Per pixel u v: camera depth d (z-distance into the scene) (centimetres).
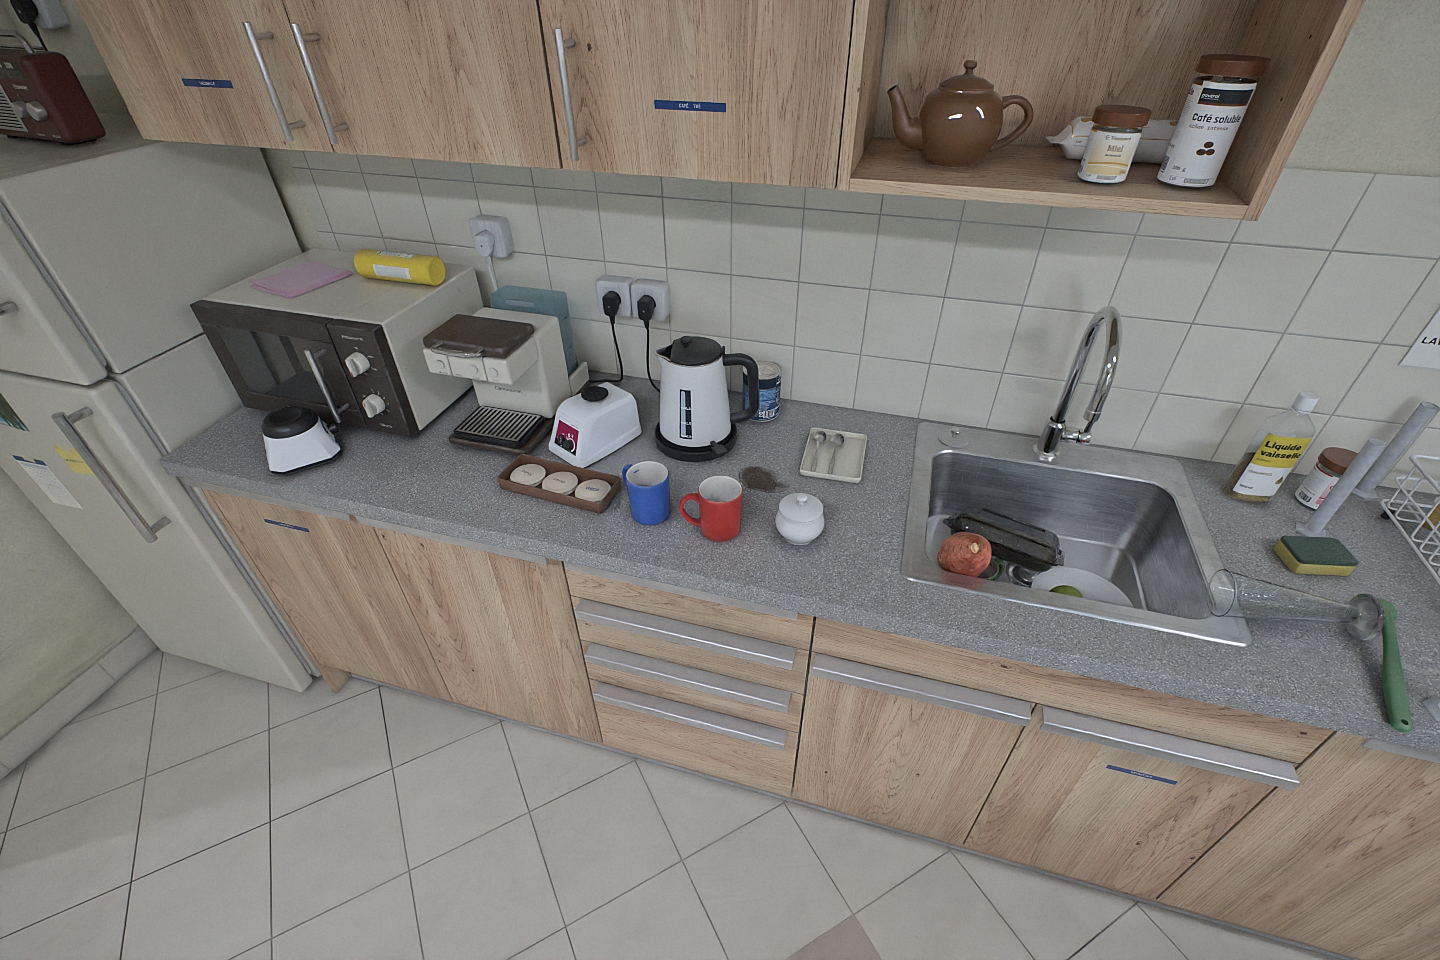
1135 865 136.7
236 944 150.3
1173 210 87.6
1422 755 94.1
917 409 151.0
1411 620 105.6
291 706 197.9
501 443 139.5
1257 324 120.9
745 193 132.6
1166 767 115.9
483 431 141.5
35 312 120.9
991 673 113.9
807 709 136.1
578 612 132.3
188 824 171.2
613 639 140.7
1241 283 117.6
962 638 105.1
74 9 150.7
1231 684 96.6
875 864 162.7
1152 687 100.0
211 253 148.7
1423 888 116.0
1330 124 102.0
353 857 164.7
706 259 143.4
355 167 154.2
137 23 113.5
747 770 158.6
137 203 133.1
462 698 178.8
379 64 105.9
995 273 128.4
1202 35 97.6
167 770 182.6
